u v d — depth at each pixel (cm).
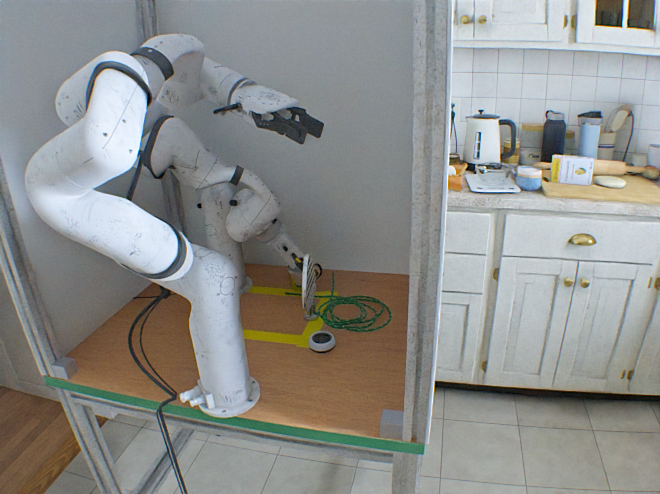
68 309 105.0
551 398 188.8
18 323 182.7
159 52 73.4
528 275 161.5
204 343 80.0
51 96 94.8
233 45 121.6
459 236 161.1
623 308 157.6
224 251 124.6
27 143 89.8
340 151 126.8
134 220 62.3
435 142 56.7
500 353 176.0
